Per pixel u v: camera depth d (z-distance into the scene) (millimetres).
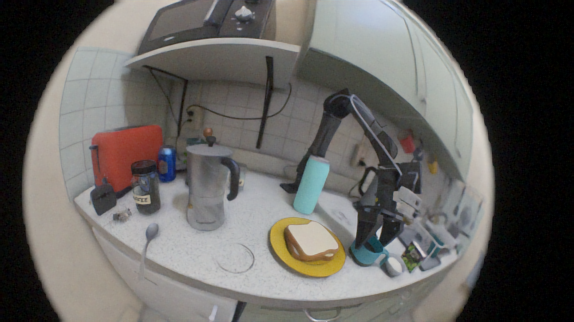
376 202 285
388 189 257
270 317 318
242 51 268
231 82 590
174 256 225
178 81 589
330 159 703
